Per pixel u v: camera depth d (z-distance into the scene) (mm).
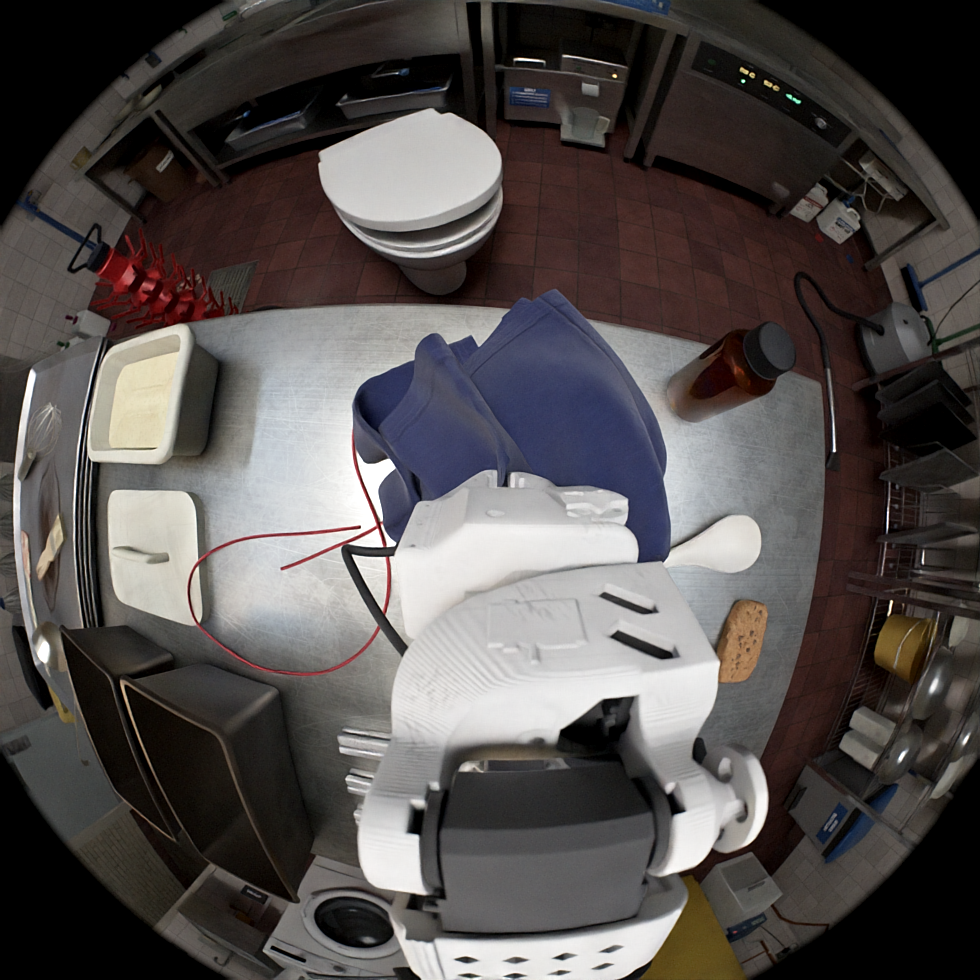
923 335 717
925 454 920
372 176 672
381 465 295
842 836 511
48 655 205
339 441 296
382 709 288
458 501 117
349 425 296
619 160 1229
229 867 179
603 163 1229
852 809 579
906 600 745
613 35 718
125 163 791
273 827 202
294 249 1244
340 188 676
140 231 473
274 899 909
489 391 240
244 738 207
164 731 212
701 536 274
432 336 190
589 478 249
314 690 290
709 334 1194
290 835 226
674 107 763
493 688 64
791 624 281
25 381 753
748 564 266
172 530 286
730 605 284
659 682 62
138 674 224
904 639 737
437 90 931
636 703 62
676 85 643
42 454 280
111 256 419
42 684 631
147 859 824
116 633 260
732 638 270
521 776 54
